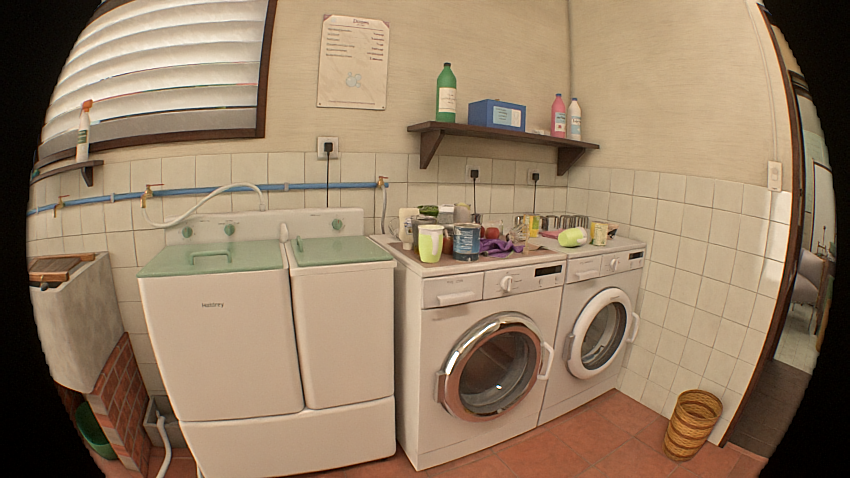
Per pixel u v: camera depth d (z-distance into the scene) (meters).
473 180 1.708
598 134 1.792
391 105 1.495
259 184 1.314
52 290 0.554
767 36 0.713
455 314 1.107
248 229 1.217
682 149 1.336
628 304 1.489
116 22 0.839
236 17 1.187
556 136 1.756
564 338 1.383
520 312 1.234
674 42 1.248
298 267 0.969
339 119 1.410
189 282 0.823
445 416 1.181
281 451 1.026
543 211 1.986
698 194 1.280
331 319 1.030
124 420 0.825
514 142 1.816
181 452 1.044
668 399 1.395
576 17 1.781
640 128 1.538
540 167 1.918
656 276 1.513
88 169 0.898
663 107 1.394
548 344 1.259
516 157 1.839
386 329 1.118
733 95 1.032
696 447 1.014
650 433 1.305
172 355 0.821
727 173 1.134
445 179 1.674
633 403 1.565
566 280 1.311
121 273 1.087
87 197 0.954
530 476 1.162
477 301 1.139
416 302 1.073
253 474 0.989
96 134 0.976
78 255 0.847
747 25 0.815
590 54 1.748
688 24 1.141
